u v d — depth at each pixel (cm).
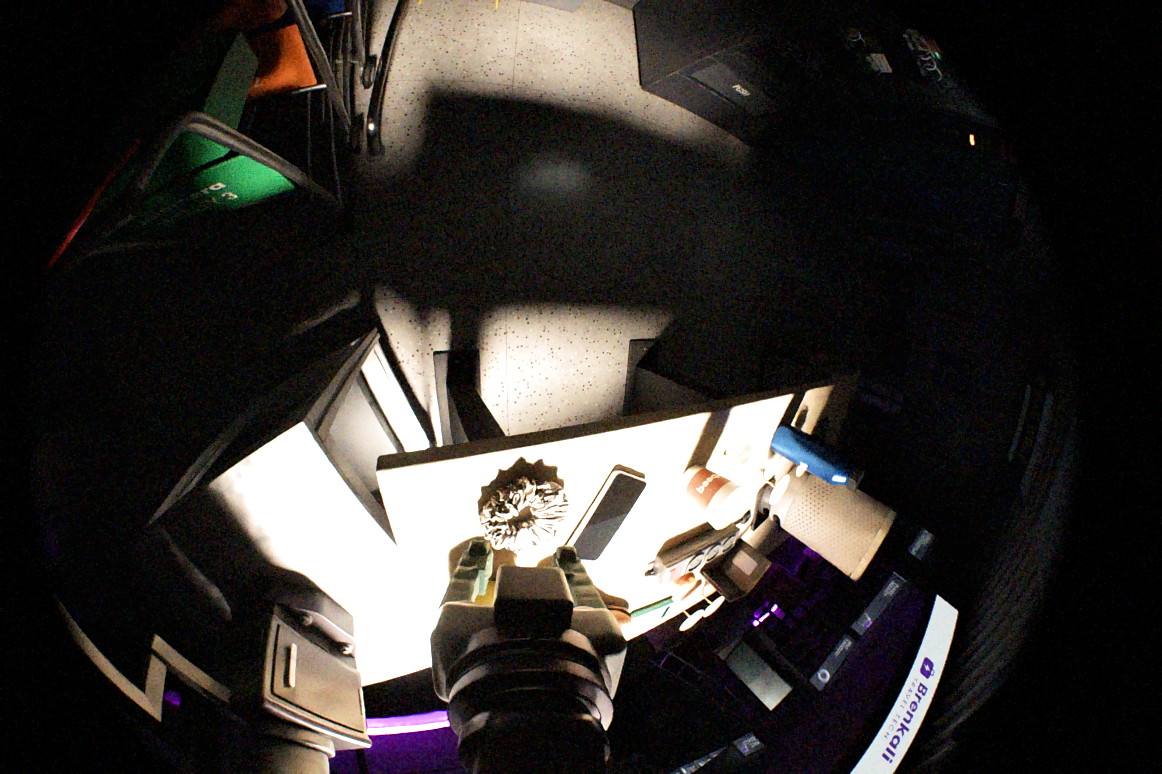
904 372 346.9
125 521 60.2
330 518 34.5
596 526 44.6
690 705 545.9
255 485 28.8
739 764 320.5
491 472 35.9
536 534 40.2
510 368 133.1
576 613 13.9
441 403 125.0
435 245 104.1
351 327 102.2
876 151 74.9
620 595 57.3
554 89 92.8
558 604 11.5
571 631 11.4
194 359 74.6
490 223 108.6
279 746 13.7
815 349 237.5
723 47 54.2
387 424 103.8
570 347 140.5
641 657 328.5
